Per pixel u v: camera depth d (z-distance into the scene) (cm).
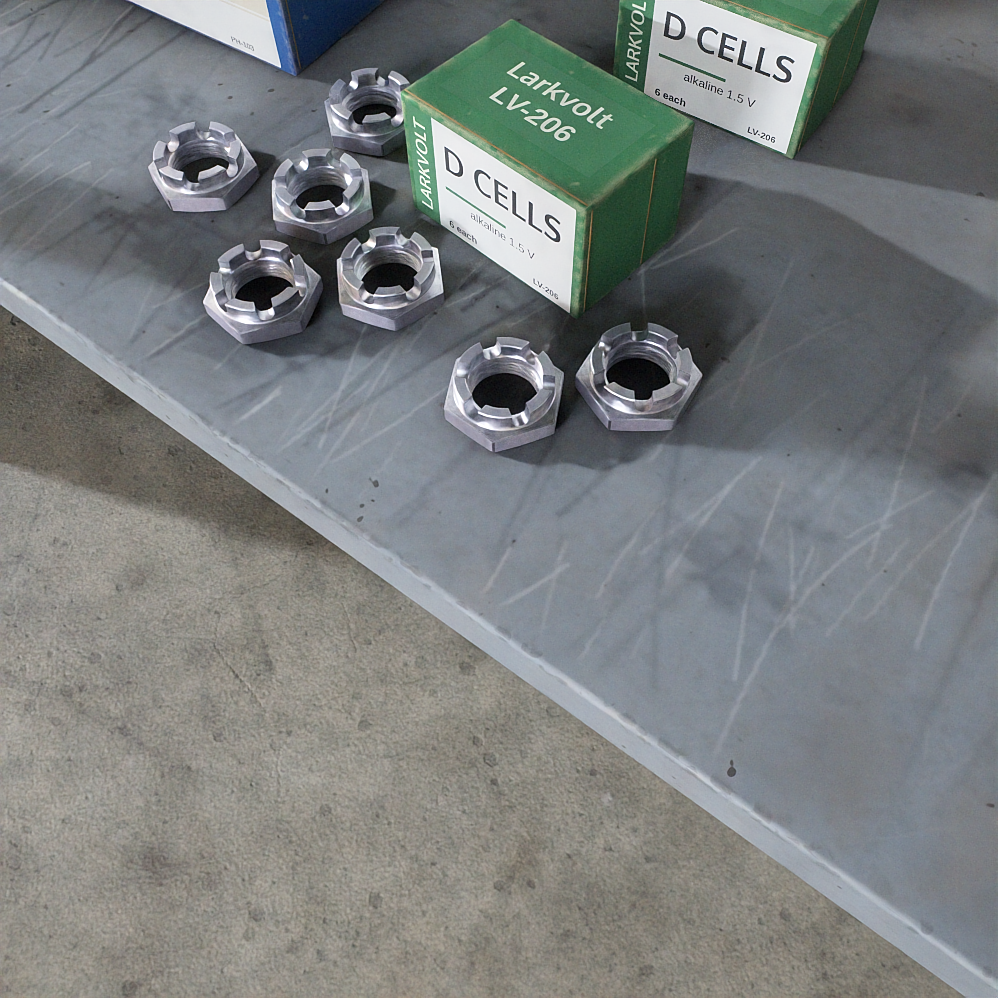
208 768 59.3
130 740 60.2
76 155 50.0
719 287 45.0
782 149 49.0
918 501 39.1
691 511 39.0
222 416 41.7
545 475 40.0
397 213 47.6
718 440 40.7
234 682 62.0
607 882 55.7
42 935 54.7
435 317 44.3
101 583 65.6
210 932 54.6
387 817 57.7
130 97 52.3
